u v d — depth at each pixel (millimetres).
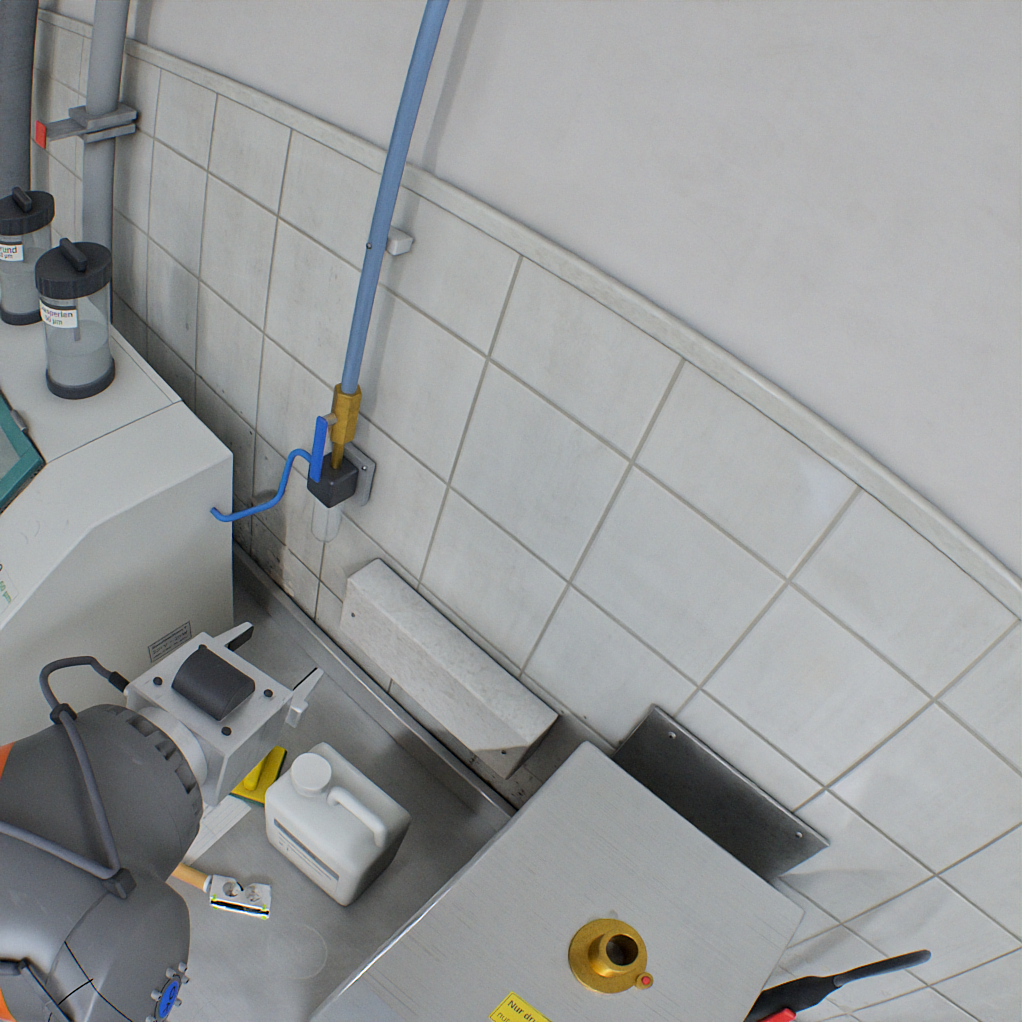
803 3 343
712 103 412
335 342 731
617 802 631
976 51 295
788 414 470
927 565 452
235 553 1062
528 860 570
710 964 536
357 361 668
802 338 452
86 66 833
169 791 330
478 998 475
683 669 634
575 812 613
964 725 477
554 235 533
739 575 556
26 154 985
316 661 1041
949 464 422
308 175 650
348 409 699
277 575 1043
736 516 535
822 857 625
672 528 577
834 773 576
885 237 387
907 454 439
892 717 517
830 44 347
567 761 650
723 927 564
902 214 374
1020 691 436
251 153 687
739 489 524
